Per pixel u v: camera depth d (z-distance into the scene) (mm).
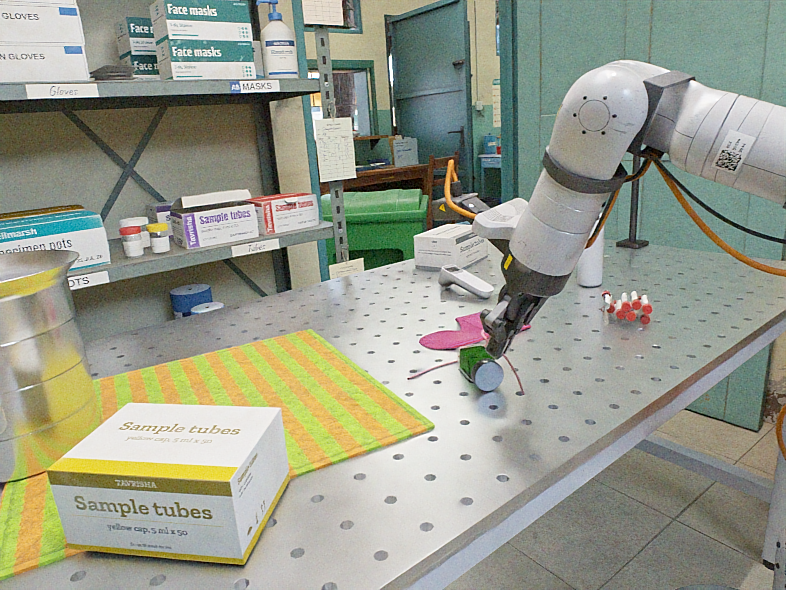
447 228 1402
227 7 1193
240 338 974
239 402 730
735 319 900
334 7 1295
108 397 770
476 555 514
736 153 427
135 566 461
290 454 603
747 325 872
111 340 1009
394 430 637
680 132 447
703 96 442
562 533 1507
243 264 1731
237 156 1655
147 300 1575
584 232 550
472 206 641
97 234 1133
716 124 430
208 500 436
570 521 1550
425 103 4881
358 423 658
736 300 987
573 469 578
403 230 2228
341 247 1450
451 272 1149
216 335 997
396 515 502
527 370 773
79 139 1398
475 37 5672
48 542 490
